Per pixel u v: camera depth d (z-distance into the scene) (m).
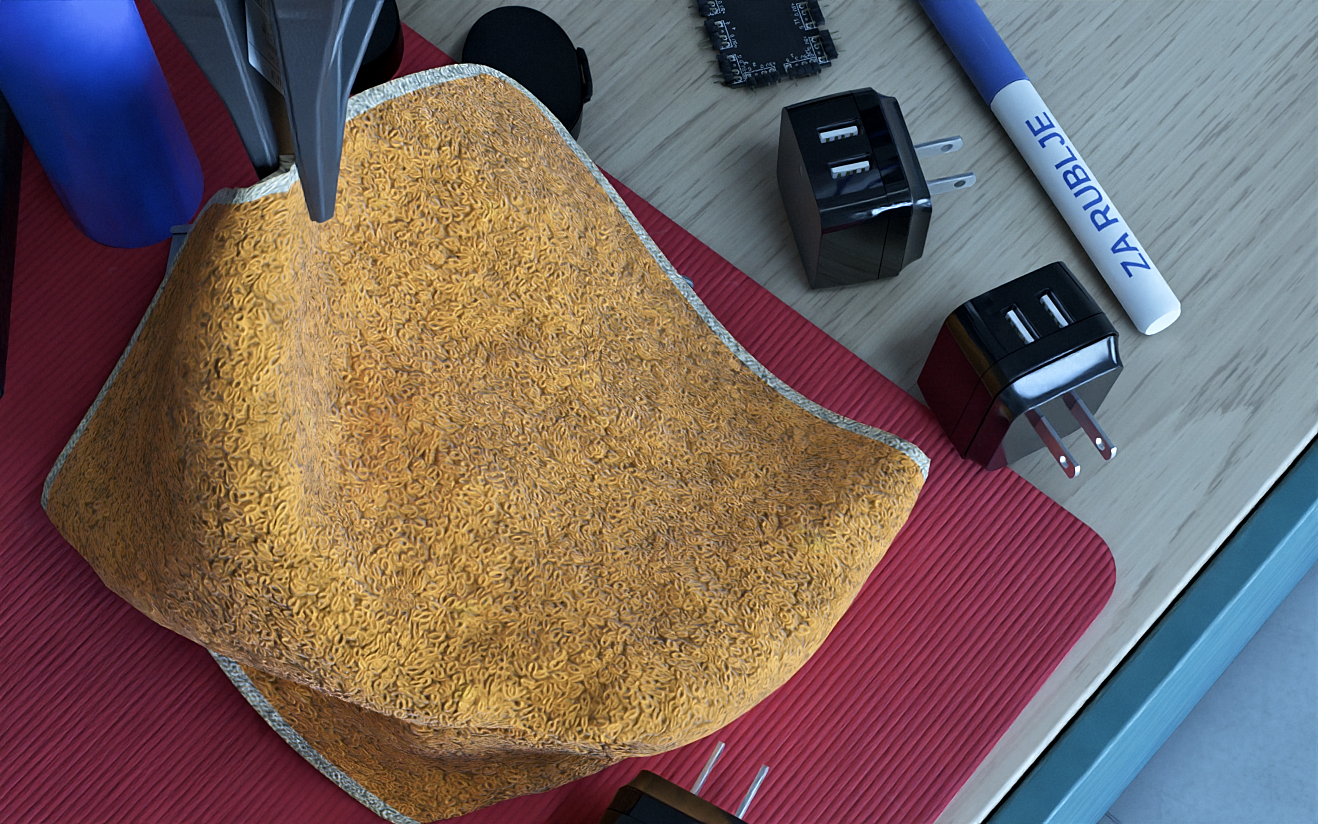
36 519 0.563
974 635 0.567
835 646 0.564
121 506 0.504
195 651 0.552
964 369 0.559
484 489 0.499
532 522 0.503
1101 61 0.648
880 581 0.572
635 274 0.574
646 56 0.639
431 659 0.478
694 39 0.642
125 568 0.500
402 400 0.504
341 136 0.463
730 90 0.636
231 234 0.443
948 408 0.576
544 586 0.494
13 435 0.573
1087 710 0.572
